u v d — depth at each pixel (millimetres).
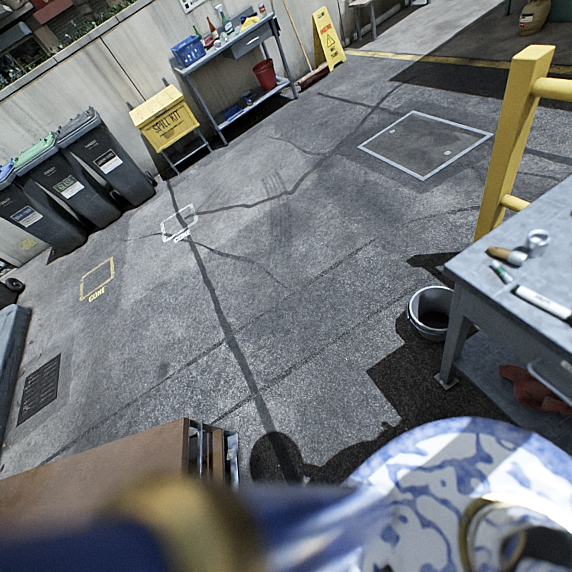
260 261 2124
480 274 574
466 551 401
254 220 2459
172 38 3200
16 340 2675
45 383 2255
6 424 2148
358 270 1735
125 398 1854
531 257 552
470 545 377
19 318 2862
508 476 431
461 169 1894
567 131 1744
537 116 1909
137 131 3587
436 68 2771
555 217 583
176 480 77
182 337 1977
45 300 3079
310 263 1921
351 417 1285
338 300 1666
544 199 616
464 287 600
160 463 1037
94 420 1846
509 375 892
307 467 1237
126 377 1959
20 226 3128
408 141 2273
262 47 3629
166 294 2327
